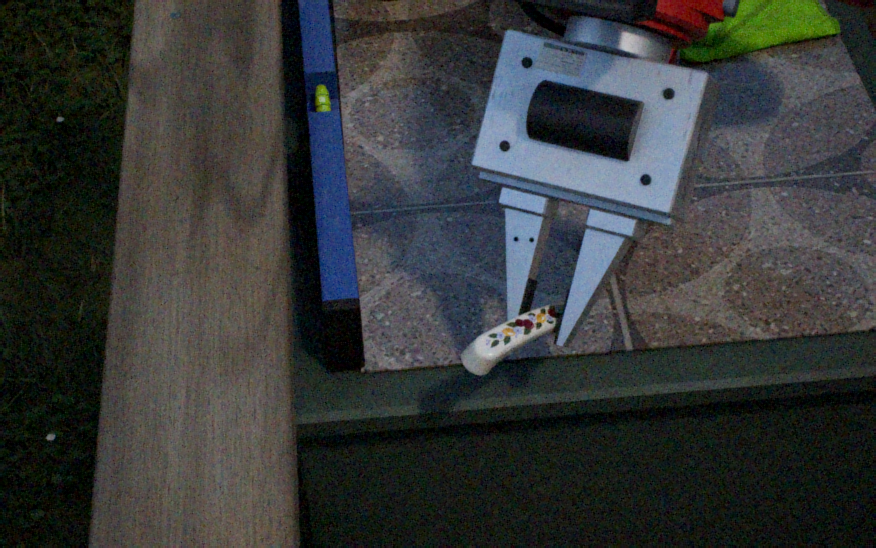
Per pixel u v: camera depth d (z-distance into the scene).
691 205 1.156
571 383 1.037
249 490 0.767
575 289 0.968
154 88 1.005
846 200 1.154
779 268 1.105
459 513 1.109
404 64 1.294
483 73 1.281
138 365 0.830
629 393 1.033
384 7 1.354
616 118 0.936
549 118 0.949
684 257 1.116
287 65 1.303
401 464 1.074
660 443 1.080
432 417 1.031
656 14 0.932
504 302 1.090
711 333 1.062
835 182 1.169
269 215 0.912
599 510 1.118
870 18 1.986
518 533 1.126
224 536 0.748
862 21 1.319
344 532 1.112
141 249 0.895
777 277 1.098
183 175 0.941
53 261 3.033
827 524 1.146
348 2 1.361
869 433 1.090
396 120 1.241
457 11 1.346
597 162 0.954
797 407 1.069
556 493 1.103
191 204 0.922
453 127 1.232
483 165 0.975
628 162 0.948
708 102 0.955
